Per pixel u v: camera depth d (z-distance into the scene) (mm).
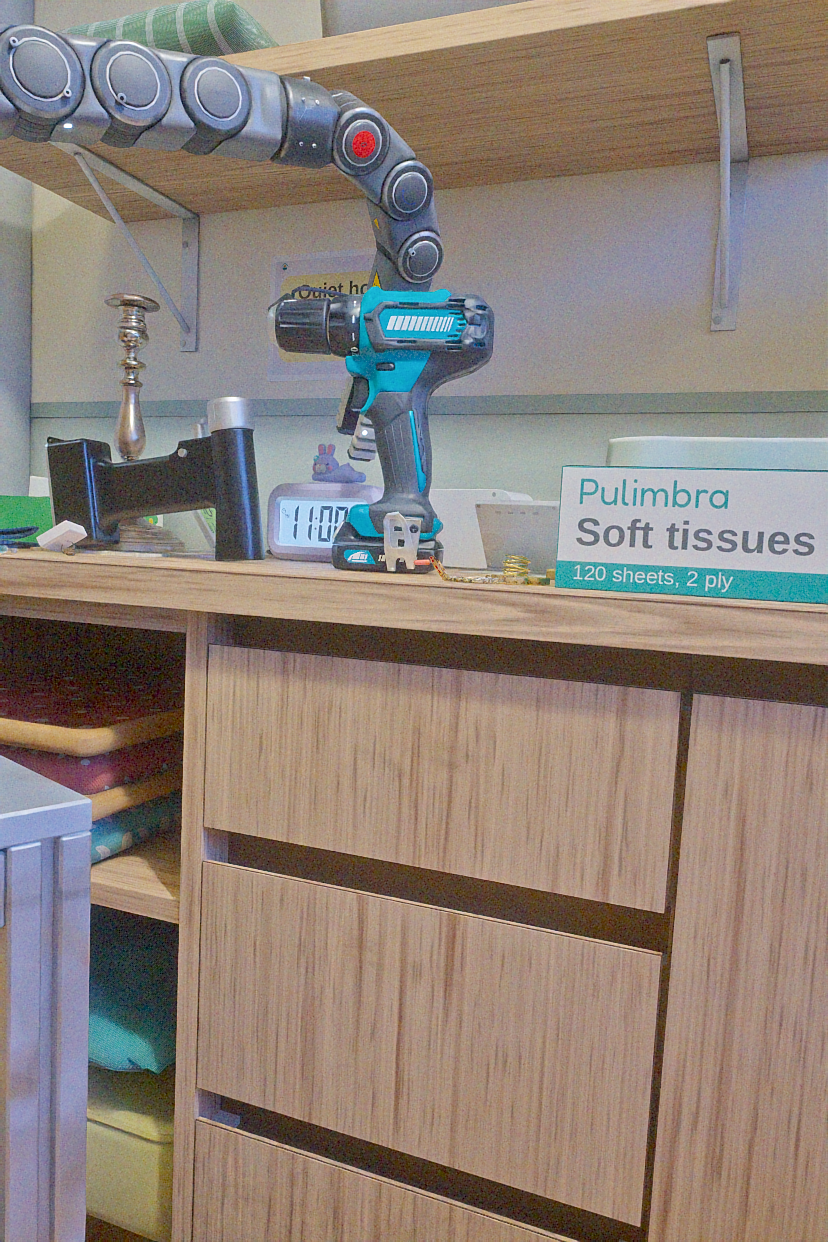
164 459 788
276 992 642
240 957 652
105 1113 749
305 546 907
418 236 735
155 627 661
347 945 618
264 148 640
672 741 529
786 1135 520
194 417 1140
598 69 735
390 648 631
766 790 511
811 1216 518
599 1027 557
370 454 844
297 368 1082
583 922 593
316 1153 676
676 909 534
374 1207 625
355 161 670
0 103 547
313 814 621
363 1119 623
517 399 983
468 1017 589
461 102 801
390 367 691
